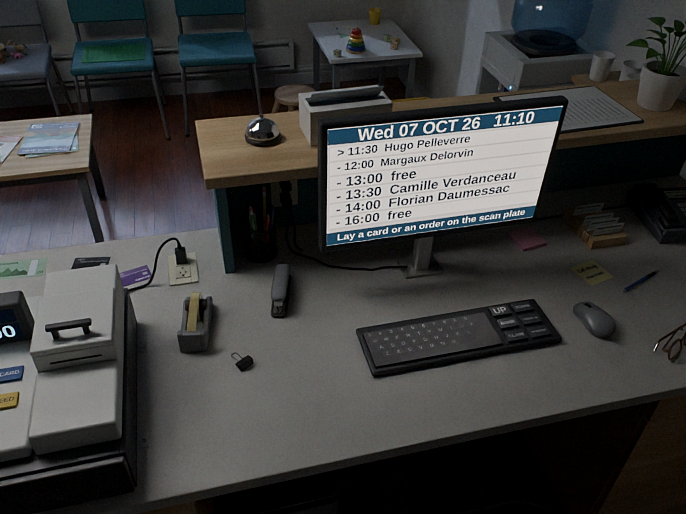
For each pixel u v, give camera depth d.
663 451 1.533
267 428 1.189
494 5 3.020
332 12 4.079
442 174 1.345
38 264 1.541
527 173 1.405
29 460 1.008
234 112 3.963
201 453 1.143
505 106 1.281
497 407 1.241
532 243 1.645
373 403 1.241
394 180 1.323
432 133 1.273
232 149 1.431
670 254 1.640
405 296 1.487
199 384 1.266
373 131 1.234
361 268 1.554
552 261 1.605
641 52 2.108
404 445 1.168
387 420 1.210
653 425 1.434
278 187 1.599
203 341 1.312
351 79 4.390
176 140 3.663
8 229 2.956
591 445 1.652
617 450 1.543
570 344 1.380
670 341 1.395
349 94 1.449
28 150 2.669
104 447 1.029
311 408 1.227
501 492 1.970
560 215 1.757
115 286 1.210
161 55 3.905
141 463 1.125
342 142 1.232
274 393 1.253
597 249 1.649
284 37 4.101
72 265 1.541
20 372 1.101
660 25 1.537
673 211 1.677
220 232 1.453
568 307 1.472
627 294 1.514
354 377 1.291
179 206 3.141
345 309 1.447
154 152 3.549
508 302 1.480
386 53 3.582
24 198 3.159
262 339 1.367
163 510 1.148
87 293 1.169
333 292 1.491
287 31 4.082
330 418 1.210
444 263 1.587
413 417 1.217
